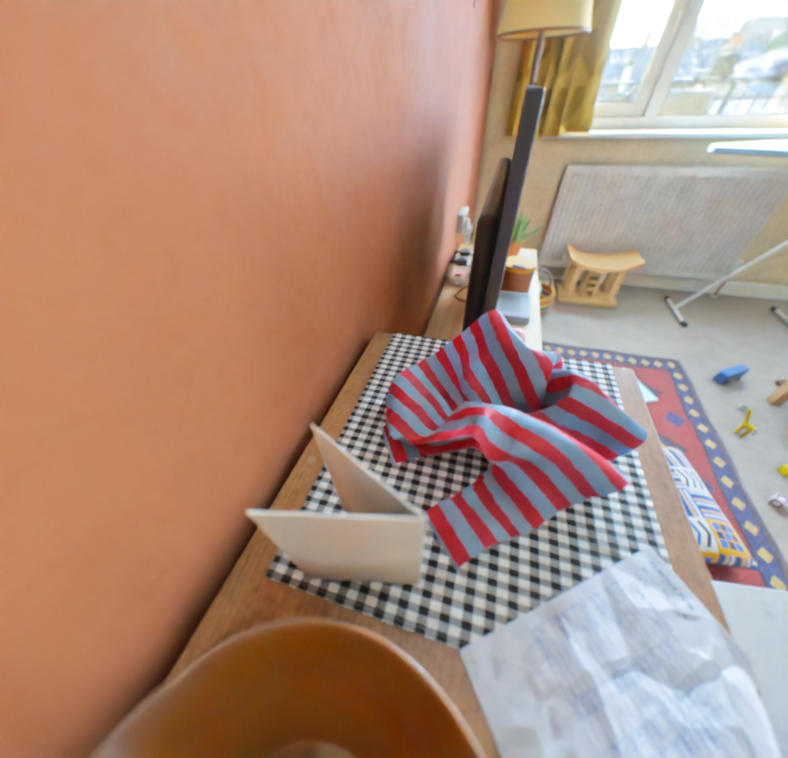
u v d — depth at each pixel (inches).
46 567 6.46
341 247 16.29
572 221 81.50
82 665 7.52
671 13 61.12
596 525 12.00
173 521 9.29
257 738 7.66
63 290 5.91
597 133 70.28
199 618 11.14
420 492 13.19
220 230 9.01
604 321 77.95
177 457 9.02
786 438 51.44
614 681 8.86
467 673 9.13
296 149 11.51
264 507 13.83
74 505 6.74
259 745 7.66
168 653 10.05
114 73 6.05
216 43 7.88
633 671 9.00
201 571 10.80
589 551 11.35
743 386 60.30
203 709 7.26
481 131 69.73
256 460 12.64
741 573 37.51
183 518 9.63
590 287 83.26
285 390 13.73
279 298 12.15
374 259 21.14
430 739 6.79
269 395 12.68
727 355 67.10
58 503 6.46
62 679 7.15
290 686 7.91
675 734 8.12
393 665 7.20
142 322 7.40
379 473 13.90
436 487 13.34
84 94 5.69
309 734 7.86
